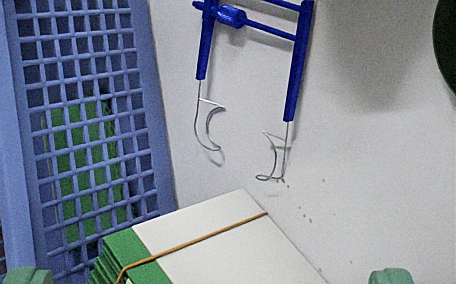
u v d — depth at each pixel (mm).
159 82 425
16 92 344
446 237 309
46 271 193
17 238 324
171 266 321
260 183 377
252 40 375
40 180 347
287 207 366
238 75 383
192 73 406
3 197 326
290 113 352
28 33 509
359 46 332
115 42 445
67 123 364
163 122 419
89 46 384
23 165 331
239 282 329
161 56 422
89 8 461
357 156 337
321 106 349
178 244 333
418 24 312
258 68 374
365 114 332
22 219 327
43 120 484
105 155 381
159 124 416
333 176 346
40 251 341
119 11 405
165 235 334
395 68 321
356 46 333
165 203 410
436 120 309
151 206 432
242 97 382
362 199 336
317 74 349
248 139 381
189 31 406
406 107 318
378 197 330
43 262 341
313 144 353
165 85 422
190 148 411
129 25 436
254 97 377
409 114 317
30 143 345
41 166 507
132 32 410
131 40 435
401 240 324
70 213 463
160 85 424
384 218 329
